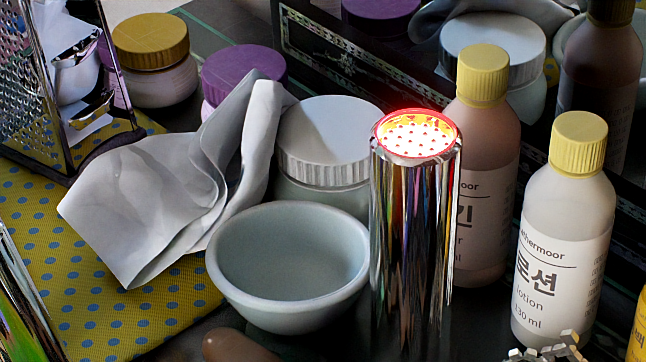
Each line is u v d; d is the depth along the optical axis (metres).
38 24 0.682
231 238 0.655
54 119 0.717
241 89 0.678
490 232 0.636
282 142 0.687
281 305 0.596
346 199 0.688
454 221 0.542
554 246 0.568
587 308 0.600
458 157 0.516
